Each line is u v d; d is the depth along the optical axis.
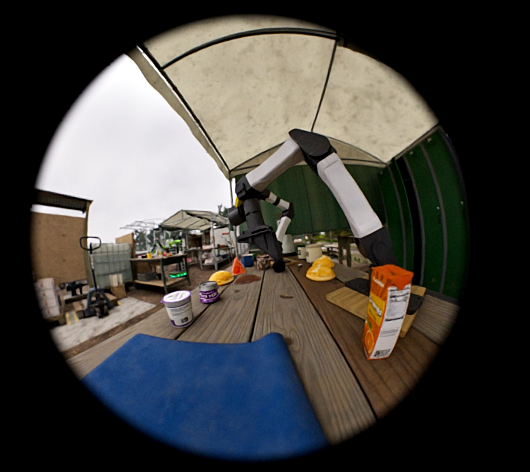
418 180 0.495
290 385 0.067
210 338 0.170
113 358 0.062
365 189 1.297
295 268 0.594
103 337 0.496
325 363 0.092
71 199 0.717
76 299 0.792
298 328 0.175
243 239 0.318
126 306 1.272
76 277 0.783
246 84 0.541
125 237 2.339
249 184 0.339
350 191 0.193
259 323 0.208
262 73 0.459
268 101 0.755
